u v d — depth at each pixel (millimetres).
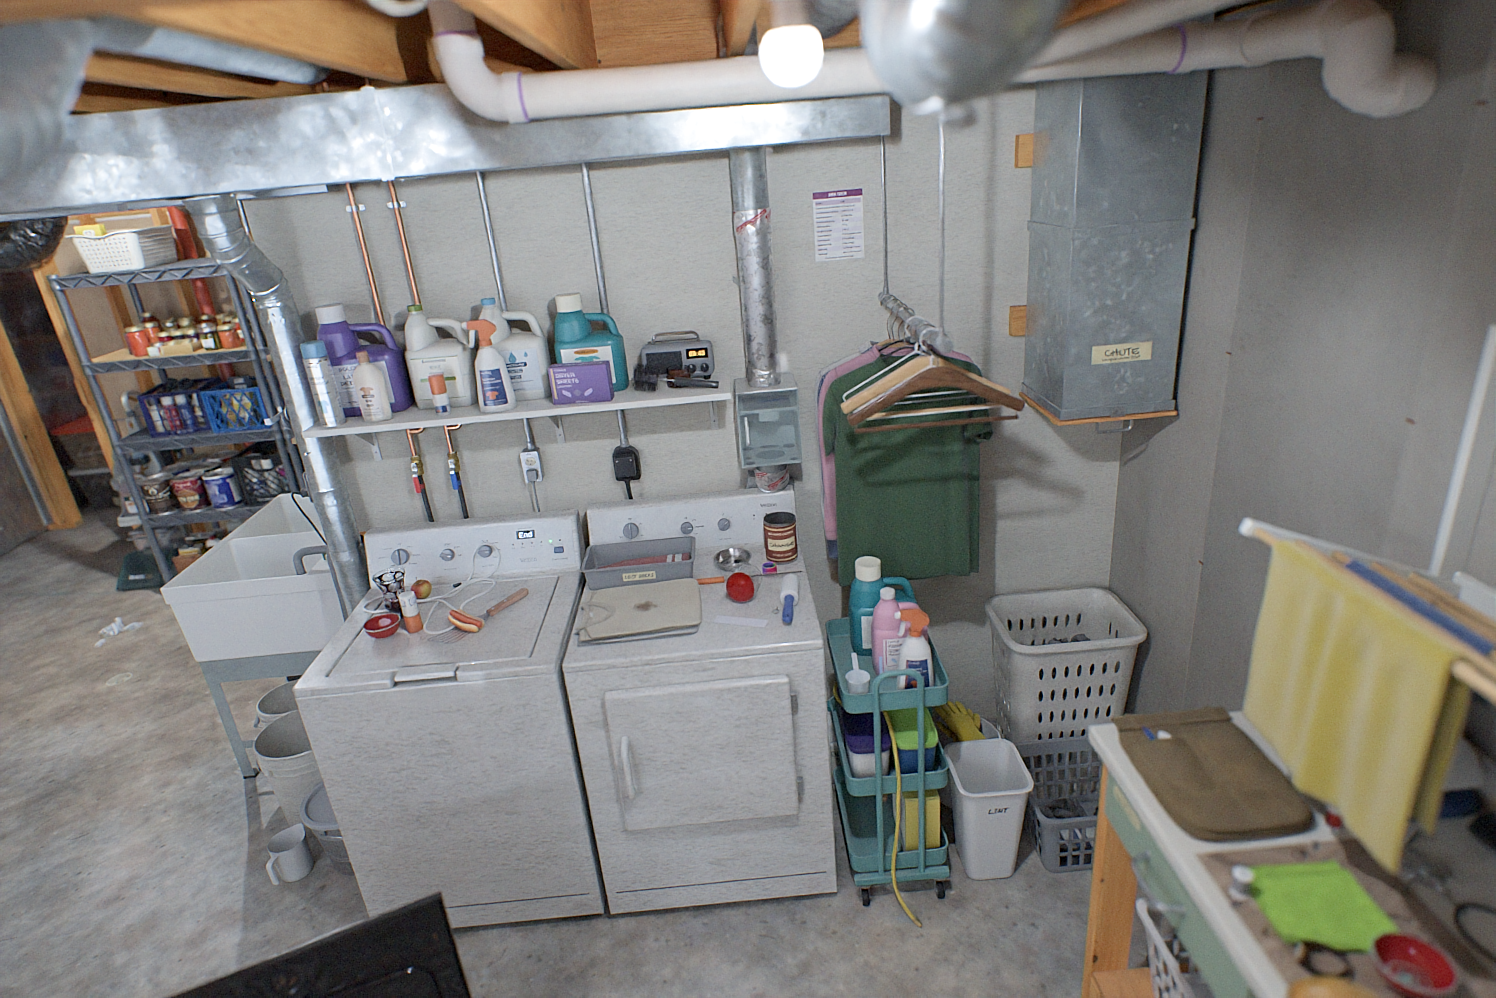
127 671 4143
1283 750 1412
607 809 2368
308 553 2998
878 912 2486
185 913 2698
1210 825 1495
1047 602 2990
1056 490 2905
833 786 2992
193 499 4676
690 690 2193
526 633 2351
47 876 2899
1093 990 2016
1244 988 1320
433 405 2506
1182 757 1640
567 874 2457
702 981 2325
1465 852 1435
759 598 2427
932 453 2448
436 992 1781
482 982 2378
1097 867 1920
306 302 2560
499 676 2196
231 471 4721
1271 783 1572
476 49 1798
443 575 2687
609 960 2410
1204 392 2322
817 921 2474
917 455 2445
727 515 2721
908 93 1025
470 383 2493
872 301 2636
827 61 1826
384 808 2339
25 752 3584
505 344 2449
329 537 2712
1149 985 1981
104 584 5133
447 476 2787
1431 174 1527
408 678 2199
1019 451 2845
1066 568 3020
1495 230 1412
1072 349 2353
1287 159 1902
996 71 855
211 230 2190
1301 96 1839
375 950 1695
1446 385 1537
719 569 2618
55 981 2499
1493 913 1323
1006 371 2740
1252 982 1274
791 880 2497
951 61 852
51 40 1108
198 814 3130
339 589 2932
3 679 4170
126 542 5751
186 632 3036
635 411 2733
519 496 2824
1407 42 1552
